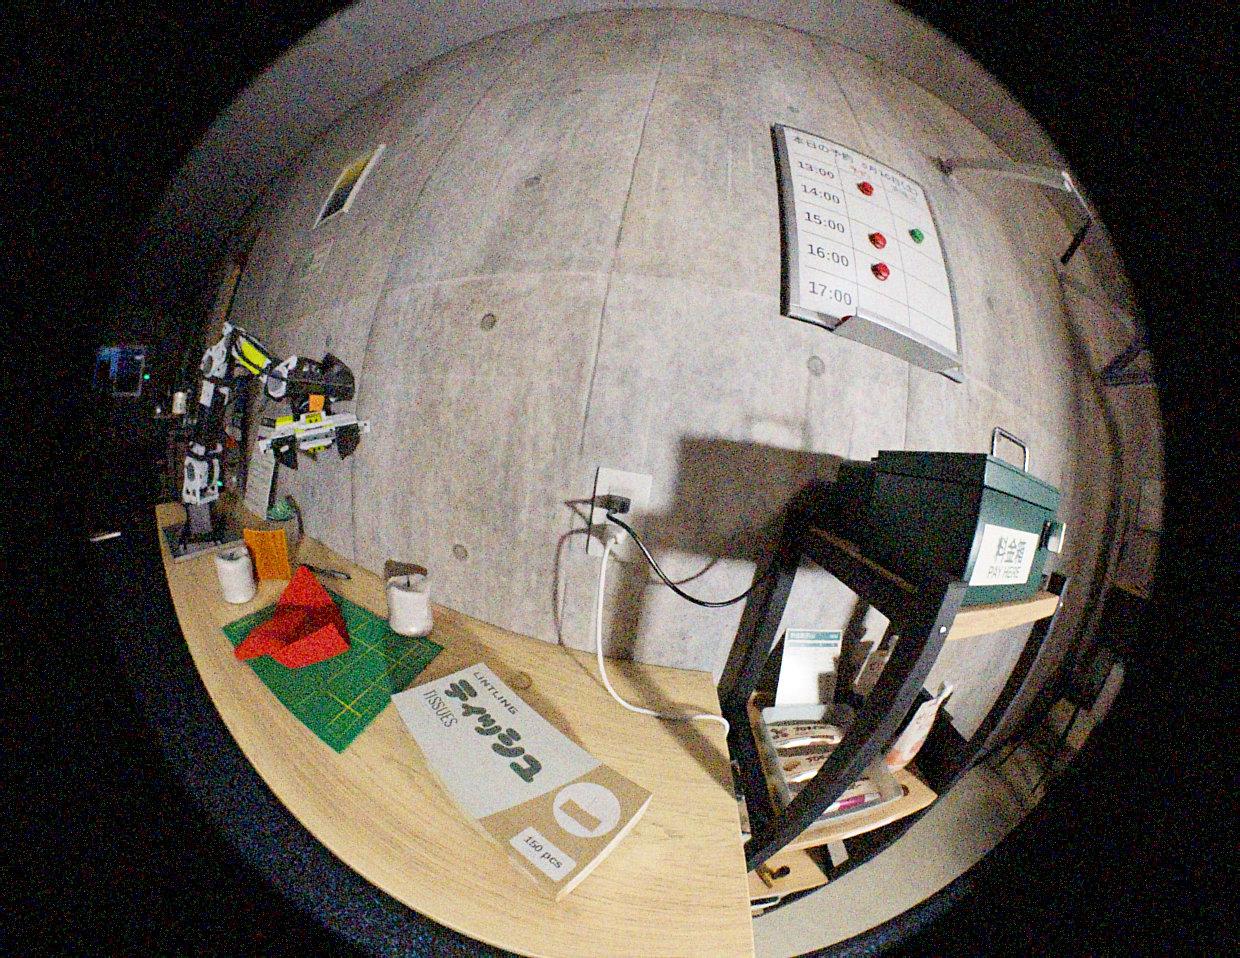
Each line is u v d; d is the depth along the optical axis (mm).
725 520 383
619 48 305
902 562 172
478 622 431
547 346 392
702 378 372
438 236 399
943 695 177
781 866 185
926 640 107
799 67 252
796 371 356
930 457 158
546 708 293
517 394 402
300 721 132
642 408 384
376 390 434
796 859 209
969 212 246
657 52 298
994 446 120
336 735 145
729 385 369
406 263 410
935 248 281
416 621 348
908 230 288
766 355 359
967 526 115
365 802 100
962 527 119
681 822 161
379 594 411
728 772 219
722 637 395
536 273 385
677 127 332
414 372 421
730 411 371
